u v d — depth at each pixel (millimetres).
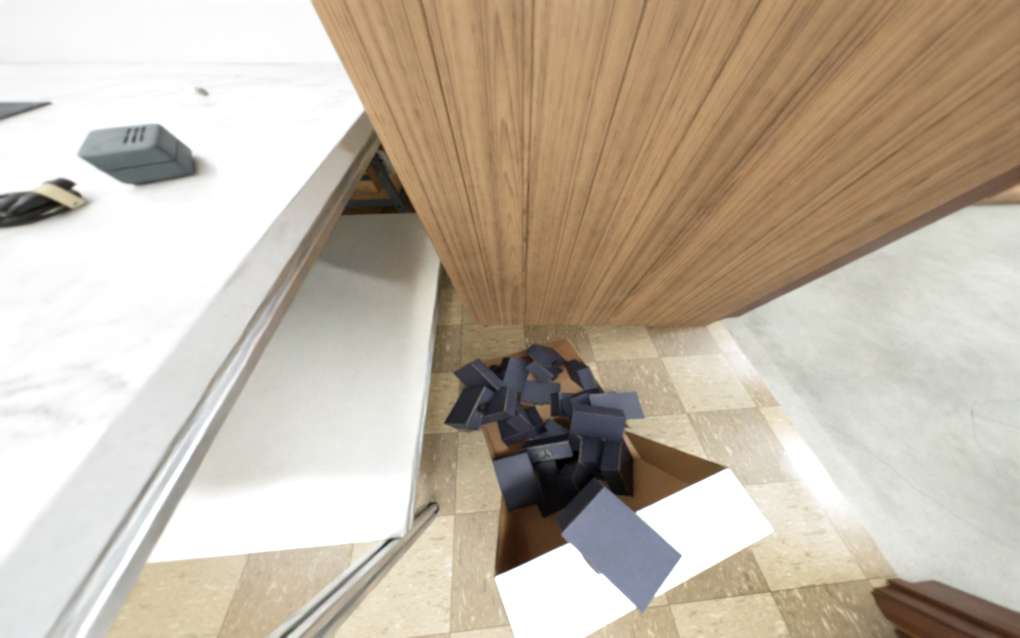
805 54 249
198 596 540
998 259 1220
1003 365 886
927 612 486
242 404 569
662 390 818
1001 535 616
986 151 336
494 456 678
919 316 1009
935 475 688
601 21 230
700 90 277
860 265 1182
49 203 235
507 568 360
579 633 289
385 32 238
